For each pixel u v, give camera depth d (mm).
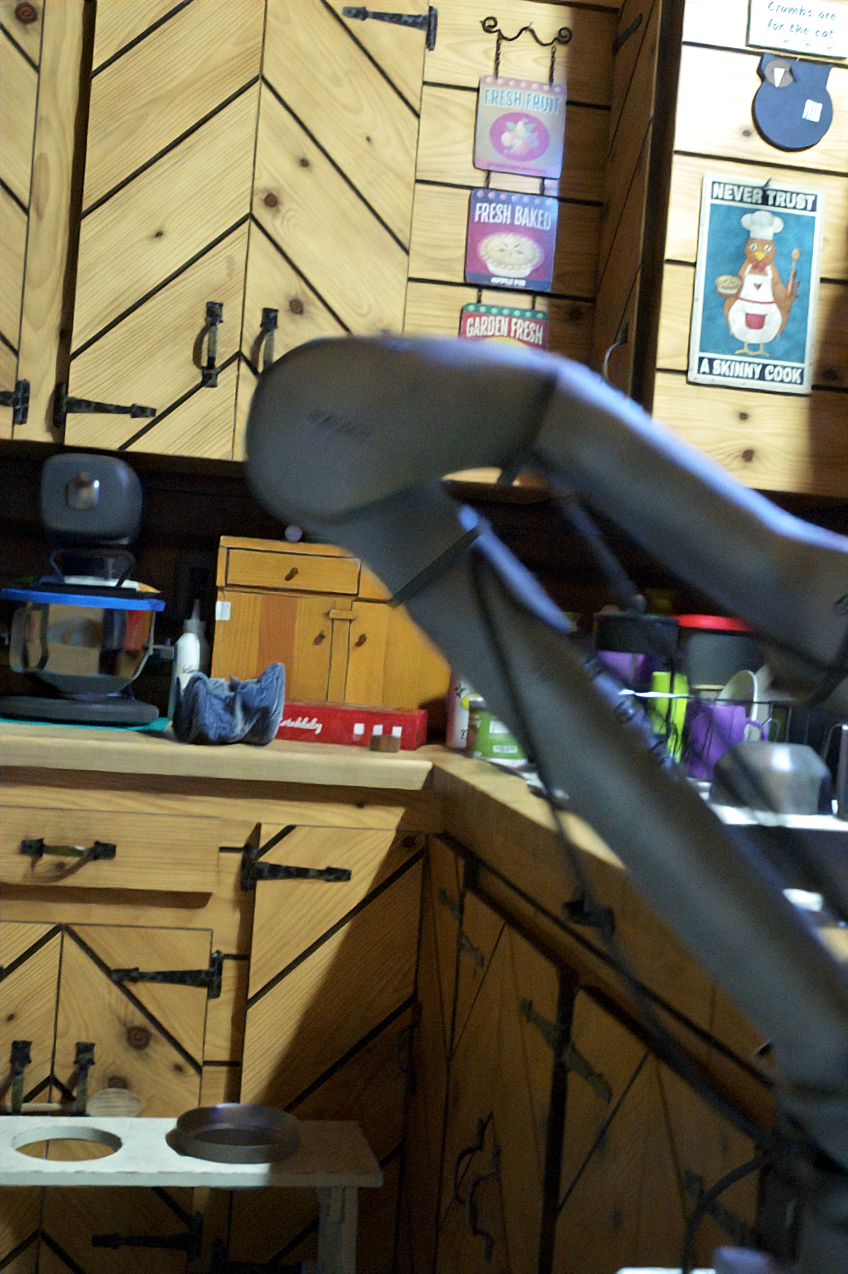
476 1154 1883
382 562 618
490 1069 1847
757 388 2332
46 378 2473
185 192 2479
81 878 2238
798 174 2339
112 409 2466
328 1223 2063
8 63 2428
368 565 619
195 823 2264
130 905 2271
